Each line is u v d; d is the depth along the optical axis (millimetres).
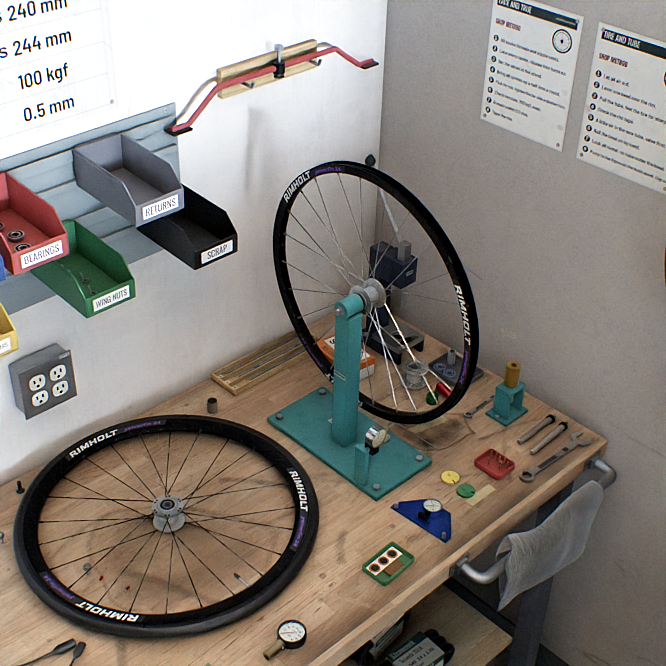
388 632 2647
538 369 2457
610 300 2220
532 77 2141
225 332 2467
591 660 2731
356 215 2614
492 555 2865
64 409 2219
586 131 2095
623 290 2185
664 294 2113
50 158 1906
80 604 1886
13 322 2027
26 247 1781
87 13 1838
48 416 2197
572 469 2251
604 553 2537
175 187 1912
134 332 2262
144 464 2236
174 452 2268
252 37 2128
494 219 2373
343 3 2262
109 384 2279
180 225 2133
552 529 2117
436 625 2745
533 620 2629
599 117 2060
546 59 2098
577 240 2222
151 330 2295
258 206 2357
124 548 2044
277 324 2588
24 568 1952
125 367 2290
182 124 2047
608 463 2410
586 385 2365
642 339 2198
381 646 2647
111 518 2108
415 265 2439
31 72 1813
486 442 2312
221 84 2069
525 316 2421
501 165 2295
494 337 2524
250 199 2329
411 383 2456
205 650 1855
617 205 2112
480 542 2084
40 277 1959
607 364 2296
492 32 2170
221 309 2422
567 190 2190
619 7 1937
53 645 1857
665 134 1968
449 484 2203
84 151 1943
